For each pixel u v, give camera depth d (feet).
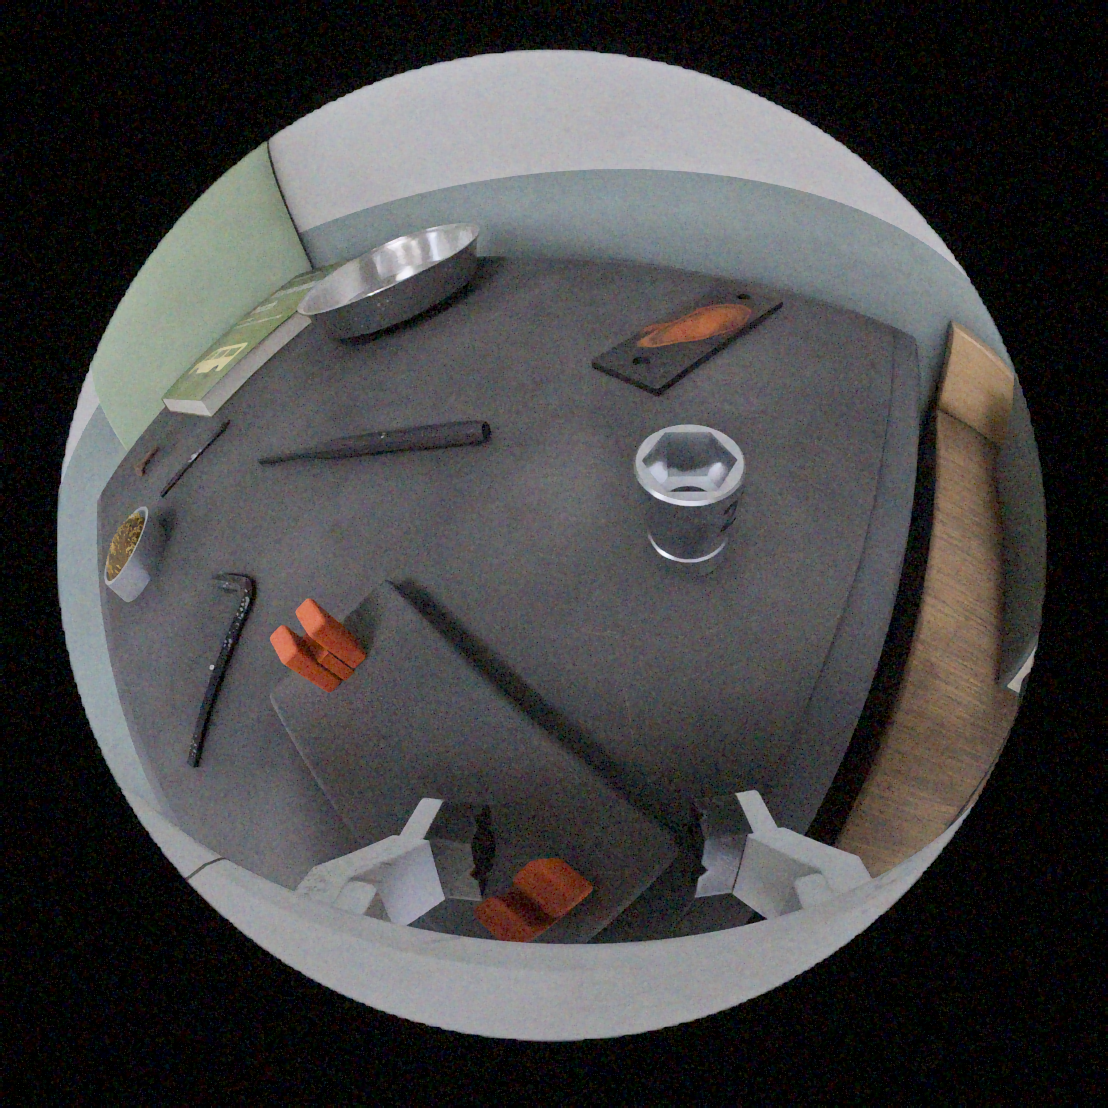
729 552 0.471
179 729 0.469
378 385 0.831
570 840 0.304
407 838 0.246
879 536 0.451
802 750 0.351
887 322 0.746
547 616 0.473
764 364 0.643
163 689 0.516
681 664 0.414
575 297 0.882
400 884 0.222
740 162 0.663
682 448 0.424
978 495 0.593
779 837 0.216
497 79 0.680
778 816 0.322
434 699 0.395
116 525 0.892
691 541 0.401
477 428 0.609
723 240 0.867
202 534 0.706
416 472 0.648
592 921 0.261
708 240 0.890
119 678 0.568
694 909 0.290
